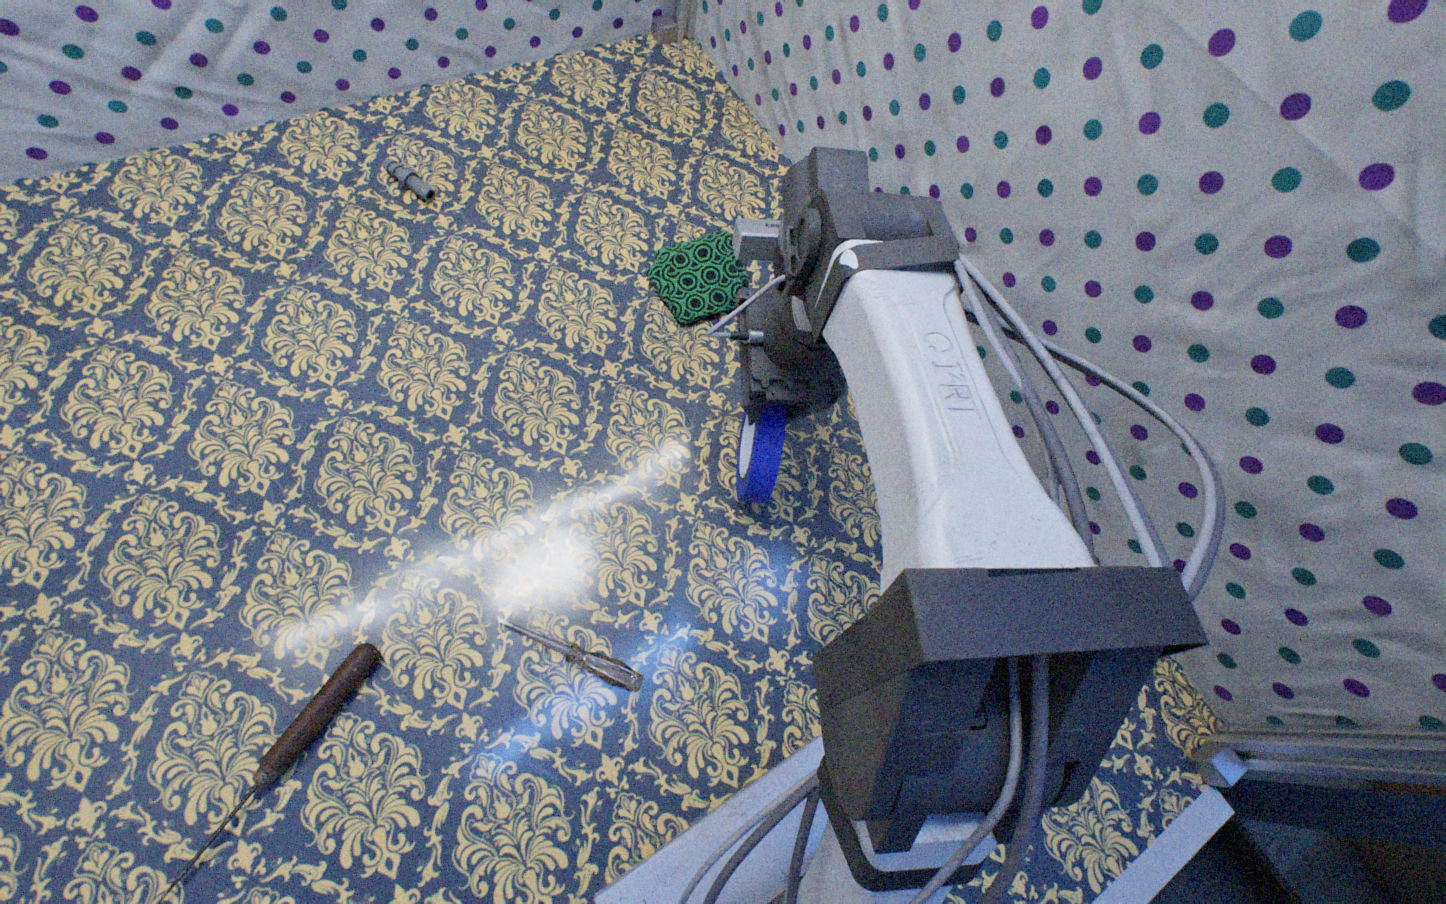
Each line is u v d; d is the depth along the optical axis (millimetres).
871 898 292
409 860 500
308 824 500
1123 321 555
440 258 735
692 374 719
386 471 624
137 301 659
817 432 712
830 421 720
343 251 720
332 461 620
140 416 611
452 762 531
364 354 671
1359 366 424
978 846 270
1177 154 466
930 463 244
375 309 695
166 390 625
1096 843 578
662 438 681
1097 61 487
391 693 545
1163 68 451
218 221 712
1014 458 250
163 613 545
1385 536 452
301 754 518
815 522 667
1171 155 470
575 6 856
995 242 638
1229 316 480
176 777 500
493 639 575
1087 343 595
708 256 756
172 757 505
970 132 611
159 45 660
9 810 477
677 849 518
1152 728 629
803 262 356
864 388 305
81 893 464
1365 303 408
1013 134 572
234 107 744
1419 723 483
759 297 519
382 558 590
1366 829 868
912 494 246
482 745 539
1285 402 472
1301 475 483
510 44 854
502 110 845
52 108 657
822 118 786
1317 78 384
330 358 664
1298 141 404
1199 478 554
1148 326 538
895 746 219
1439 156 354
